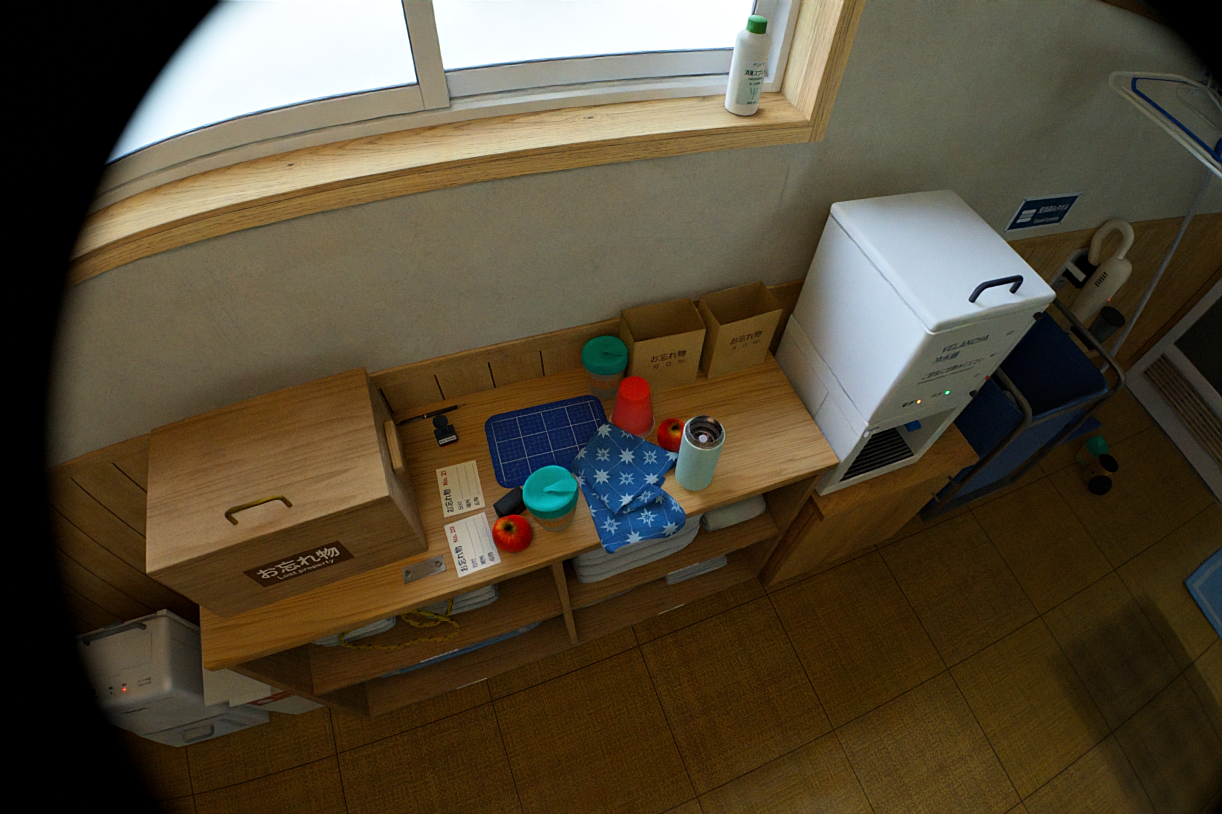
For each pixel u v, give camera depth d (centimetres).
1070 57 100.5
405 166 72.6
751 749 157.3
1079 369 166.6
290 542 77.0
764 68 84.1
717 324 111.6
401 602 91.2
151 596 124.4
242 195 66.5
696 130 85.8
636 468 109.4
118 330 70.9
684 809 146.9
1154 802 156.8
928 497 164.0
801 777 154.5
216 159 68.4
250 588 81.5
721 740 157.7
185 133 64.2
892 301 92.2
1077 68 103.7
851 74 88.2
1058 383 174.9
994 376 198.9
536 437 111.4
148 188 66.0
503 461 107.6
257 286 77.1
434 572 94.4
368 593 91.2
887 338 95.9
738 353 121.8
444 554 96.6
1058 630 187.4
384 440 88.3
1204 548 214.0
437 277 90.0
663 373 117.0
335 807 135.1
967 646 181.0
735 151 92.9
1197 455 234.0
